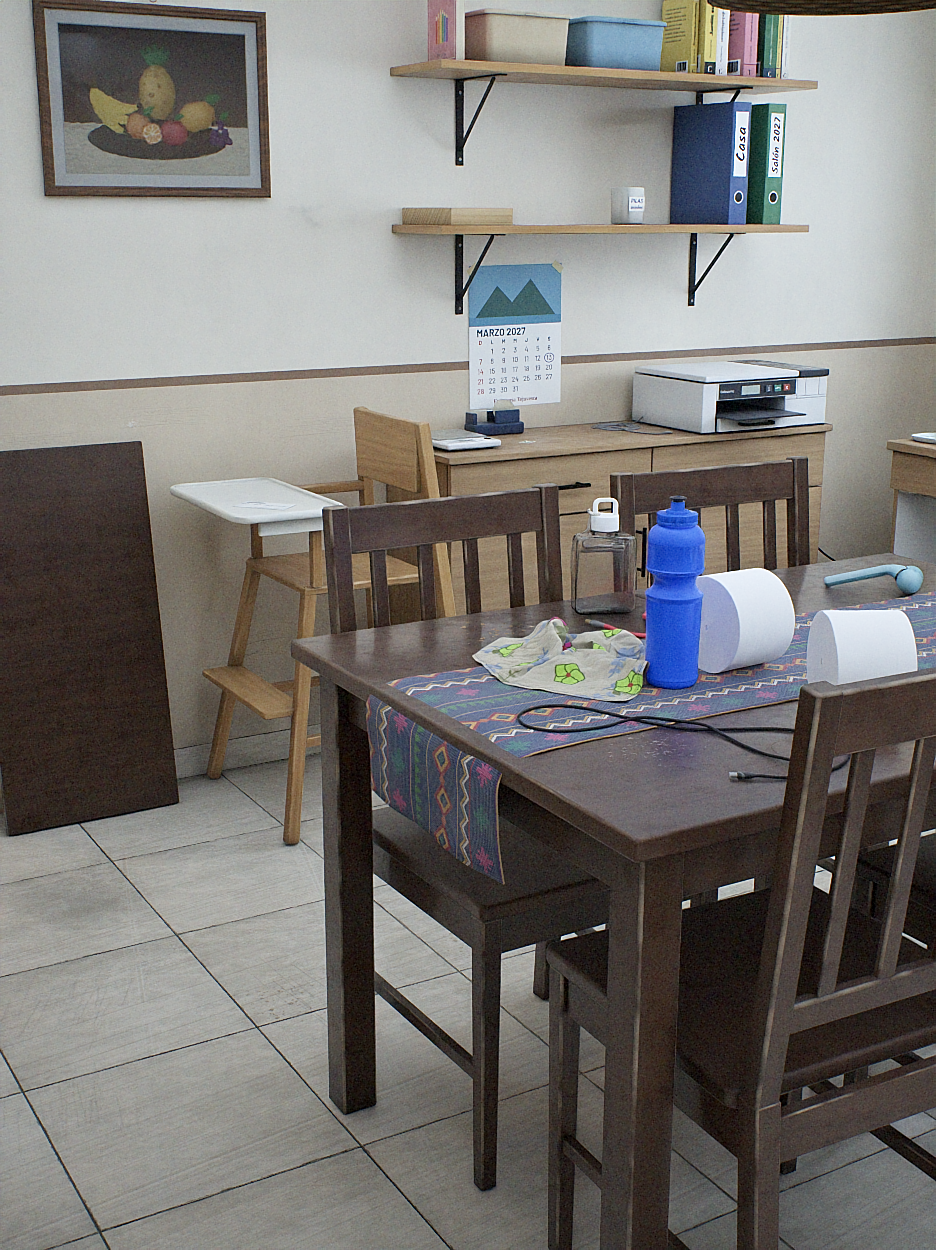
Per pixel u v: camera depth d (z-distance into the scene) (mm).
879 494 4767
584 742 1805
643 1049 1641
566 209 3963
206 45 3388
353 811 2252
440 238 3799
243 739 3838
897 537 4331
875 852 2241
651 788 1662
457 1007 2699
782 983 1550
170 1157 2269
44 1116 2371
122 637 3513
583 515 3799
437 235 3793
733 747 1790
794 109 4260
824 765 1468
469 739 1814
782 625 2044
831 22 4256
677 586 1967
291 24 3485
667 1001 1643
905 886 1607
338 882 2272
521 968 2838
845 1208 2158
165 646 3677
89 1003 2708
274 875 3231
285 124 3532
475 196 3821
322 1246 2076
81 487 3441
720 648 2045
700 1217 2138
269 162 3514
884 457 4742
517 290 3943
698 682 2030
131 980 2789
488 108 3784
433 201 3766
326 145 3594
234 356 3598
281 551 3775
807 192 4351
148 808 3574
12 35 3192
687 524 1948
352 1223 2123
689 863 1639
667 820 1575
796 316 4434
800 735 1463
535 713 1903
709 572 4048
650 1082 1658
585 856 1706
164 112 3376
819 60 4265
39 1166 2247
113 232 3390
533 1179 2220
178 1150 2286
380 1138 2317
